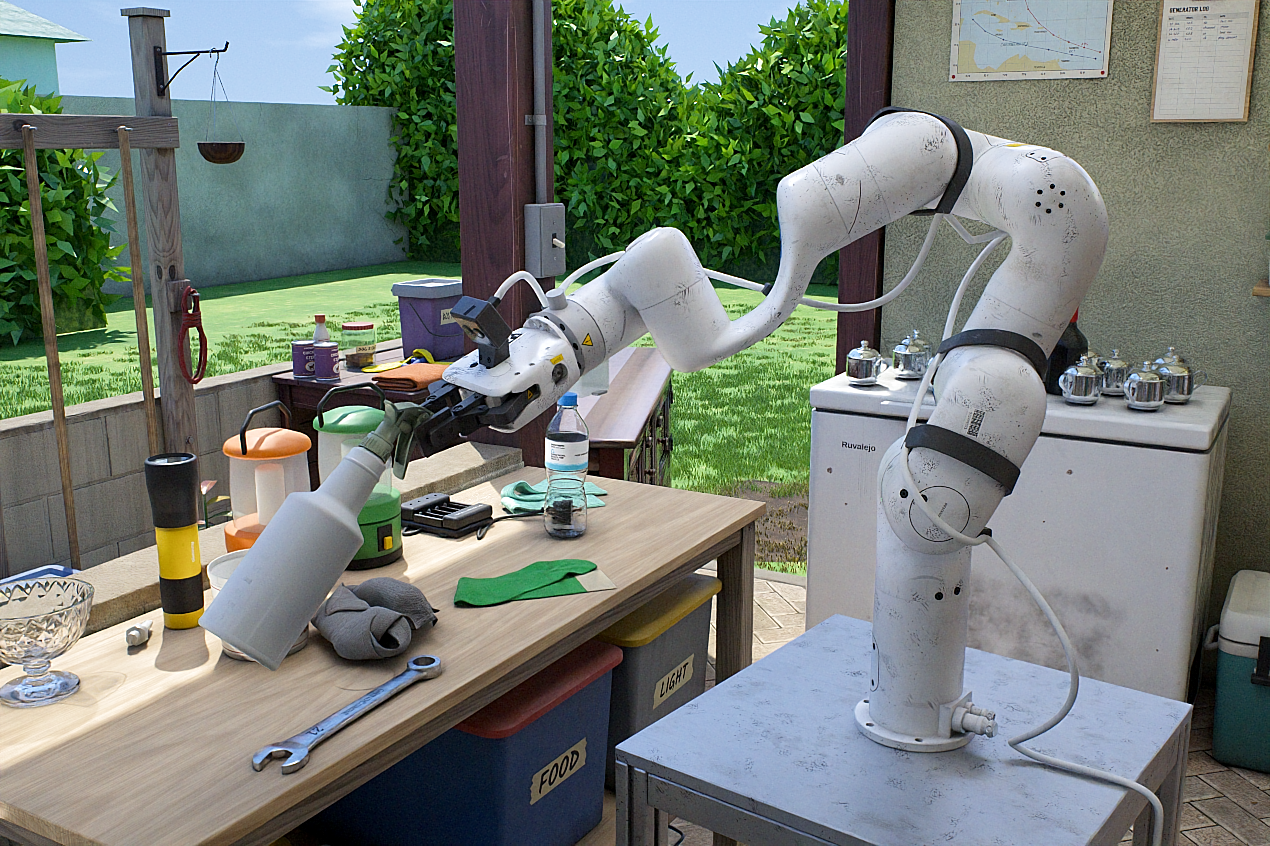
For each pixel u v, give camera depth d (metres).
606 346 1.212
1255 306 3.201
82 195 9.832
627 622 1.727
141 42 3.342
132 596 1.462
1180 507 2.797
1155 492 2.818
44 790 1.063
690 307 1.171
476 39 2.029
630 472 2.794
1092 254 1.129
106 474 3.458
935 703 1.253
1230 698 2.929
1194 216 3.232
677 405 7.072
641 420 2.795
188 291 3.477
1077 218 1.109
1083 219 1.109
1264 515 3.284
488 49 2.021
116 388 7.629
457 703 1.265
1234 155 3.157
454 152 15.157
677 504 1.903
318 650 1.356
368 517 1.597
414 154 15.027
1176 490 2.794
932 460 1.130
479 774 1.453
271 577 0.999
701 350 1.179
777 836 1.155
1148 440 2.801
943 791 1.173
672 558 1.656
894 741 1.254
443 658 1.335
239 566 1.017
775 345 9.218
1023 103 3.389
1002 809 1.141
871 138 1.143
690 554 1.700
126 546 3.544
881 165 1.128
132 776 1.087
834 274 12.903
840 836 1.108
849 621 1.590
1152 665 2.895
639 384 3.213
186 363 3.568
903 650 1.247
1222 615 2.923
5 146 2.999
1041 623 3.009
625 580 1.572
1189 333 3.291
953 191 1.149
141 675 1.293
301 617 1.013
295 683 1.273
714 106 13.464
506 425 1.149
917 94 3.527
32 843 1.064
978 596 3.076
